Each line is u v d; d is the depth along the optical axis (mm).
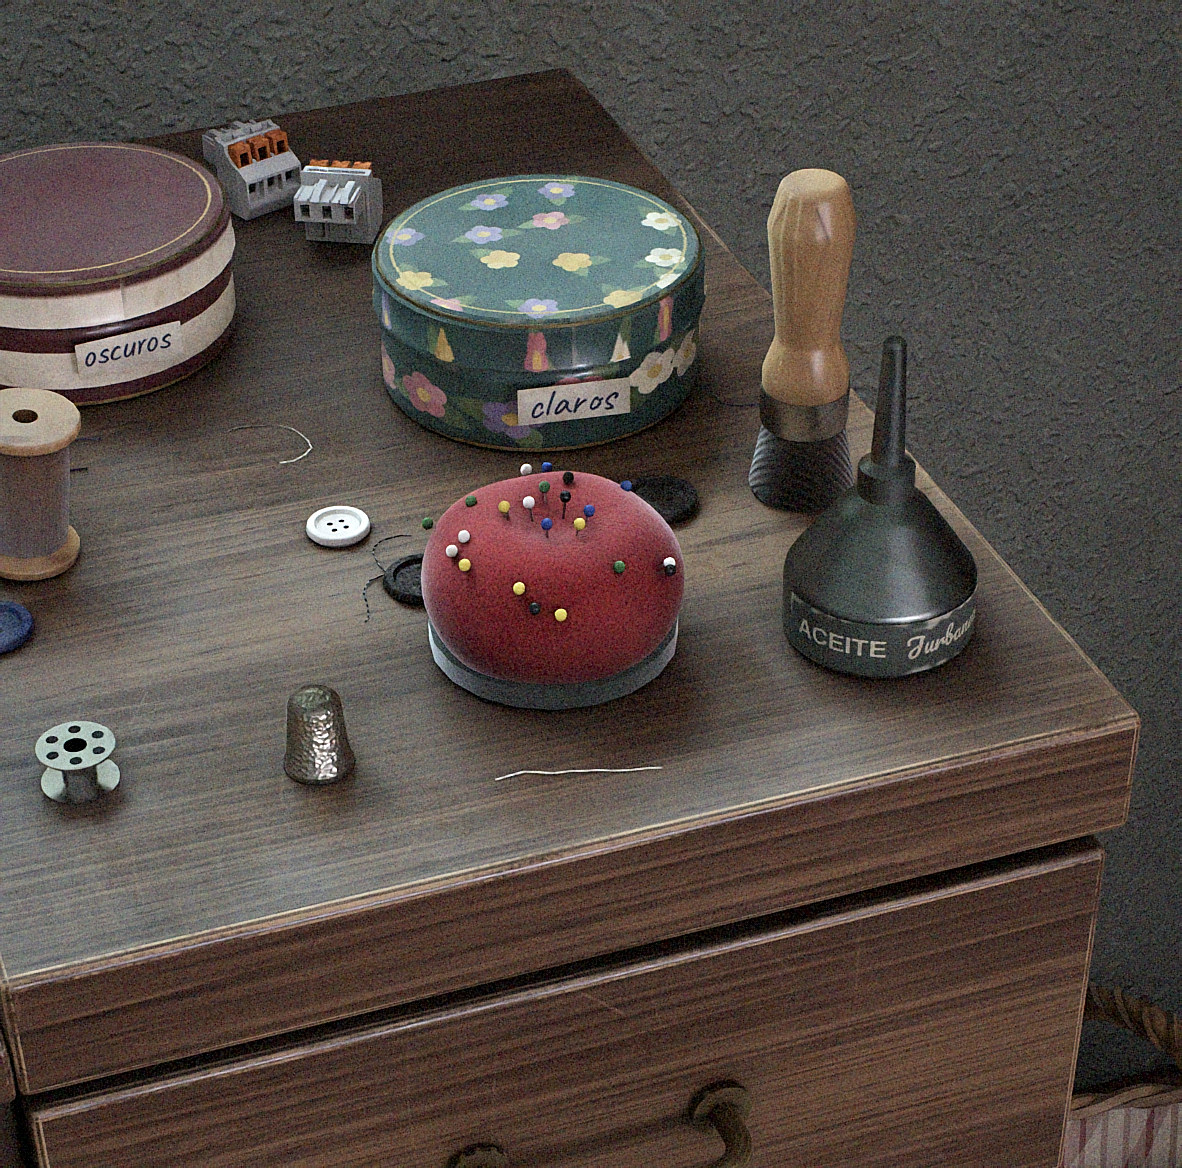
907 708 727
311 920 671
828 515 735
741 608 766
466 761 715
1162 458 1348
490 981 703
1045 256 1254
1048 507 1344
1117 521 1363
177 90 1076
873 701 730
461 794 705
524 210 861
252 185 963
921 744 714
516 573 713
